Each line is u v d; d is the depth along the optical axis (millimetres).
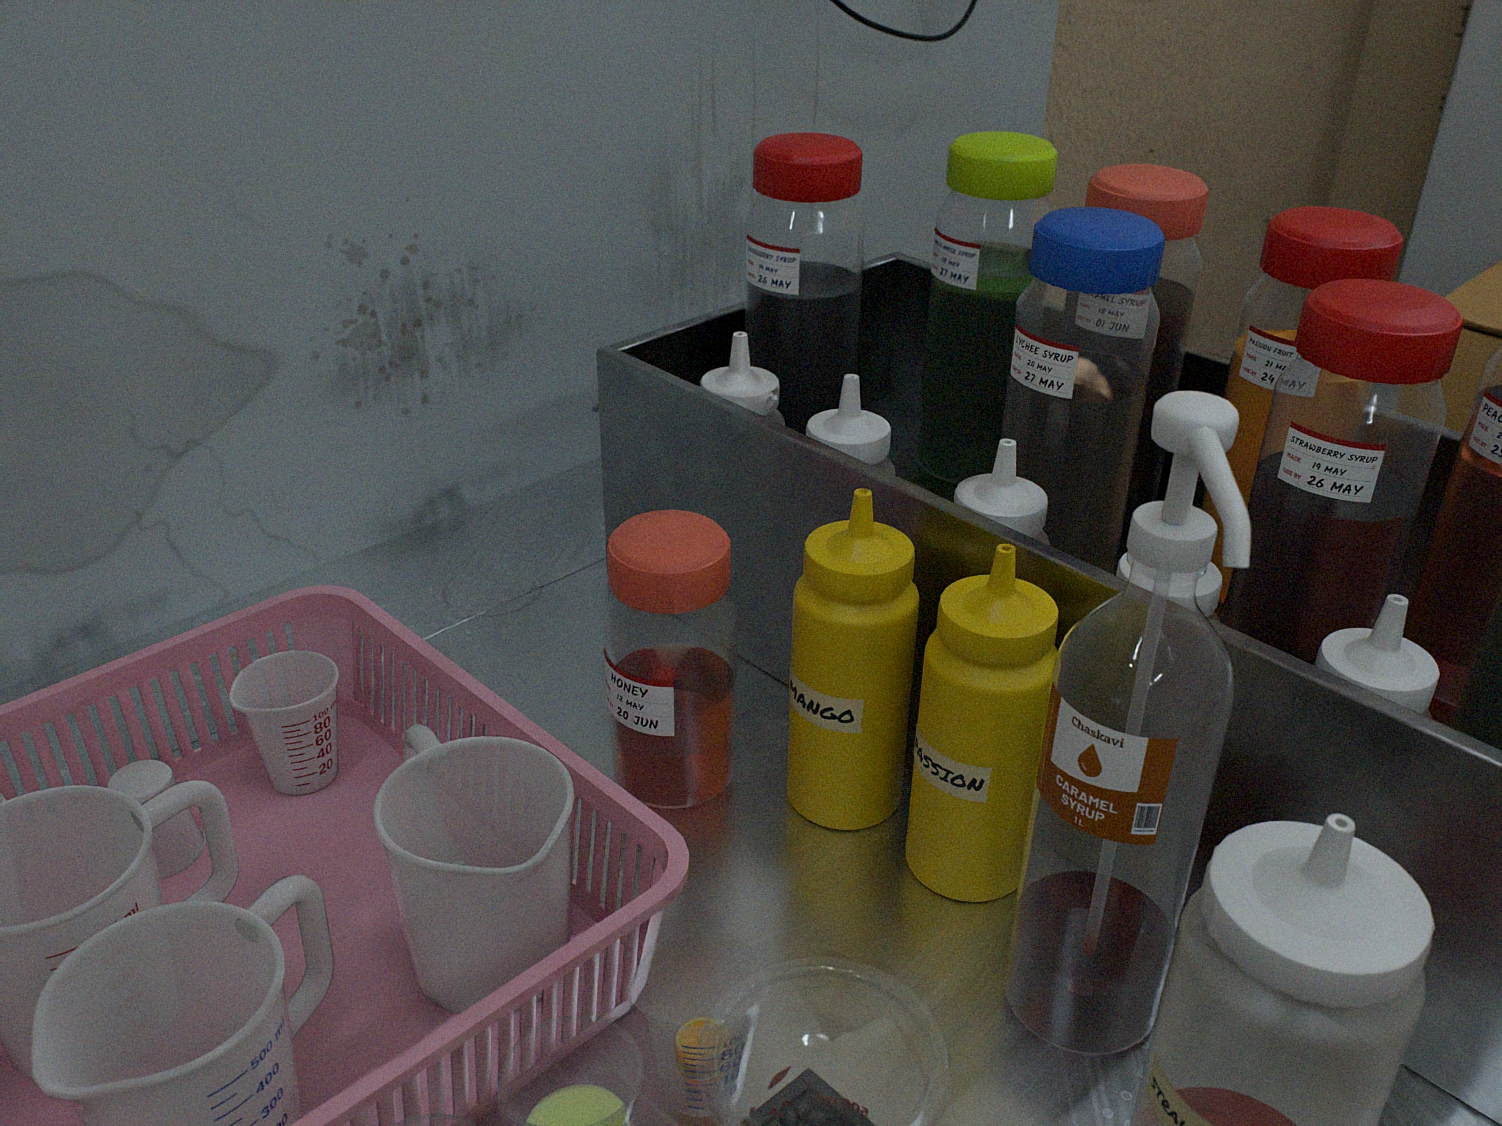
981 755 720
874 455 874
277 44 900
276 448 1014
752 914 767
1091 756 597
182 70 864
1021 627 694
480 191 1052
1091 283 800
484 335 1107
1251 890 510
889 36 1304
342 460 1058
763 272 983
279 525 1041
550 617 1022
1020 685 700
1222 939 505
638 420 968
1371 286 721
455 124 1015
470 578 1068
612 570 777
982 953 745
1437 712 834
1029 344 834
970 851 755
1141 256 794
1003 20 1415
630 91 1115
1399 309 693
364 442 1066
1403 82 2015
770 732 908
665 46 1123
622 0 1076
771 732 908
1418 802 626
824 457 839
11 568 910
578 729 907
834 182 948
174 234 900
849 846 815
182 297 920
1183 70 1707
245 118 904
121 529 953
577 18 1053
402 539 1118
